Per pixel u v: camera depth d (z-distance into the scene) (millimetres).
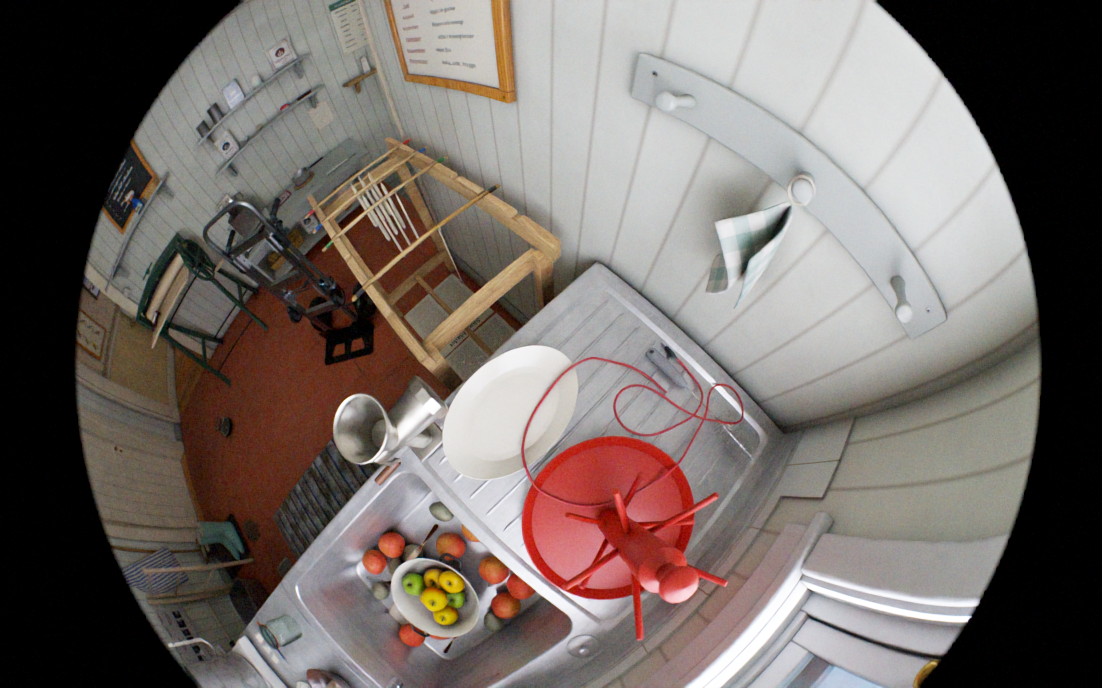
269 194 1302
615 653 400
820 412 450
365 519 553
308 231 1649
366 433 398
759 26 108
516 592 662
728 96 206
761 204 305
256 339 1560
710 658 233
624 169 438
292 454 1337
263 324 1546
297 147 1234
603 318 658
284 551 1129
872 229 180
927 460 156
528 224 644
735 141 251
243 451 1300
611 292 675
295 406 1429
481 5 237
